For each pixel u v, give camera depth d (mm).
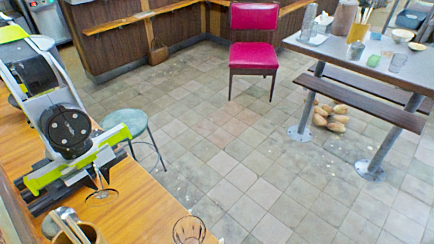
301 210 1694
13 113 1066
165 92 2775
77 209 727
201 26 3699
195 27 3614
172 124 2366
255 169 1959
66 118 354
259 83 2900
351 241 1537
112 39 2777
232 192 1804
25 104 350
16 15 3137
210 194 1792
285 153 2083
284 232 1581
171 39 3388
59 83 397
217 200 1755
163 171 1949
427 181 1865
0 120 1031
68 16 2462
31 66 365
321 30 1721
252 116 2449
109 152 479
